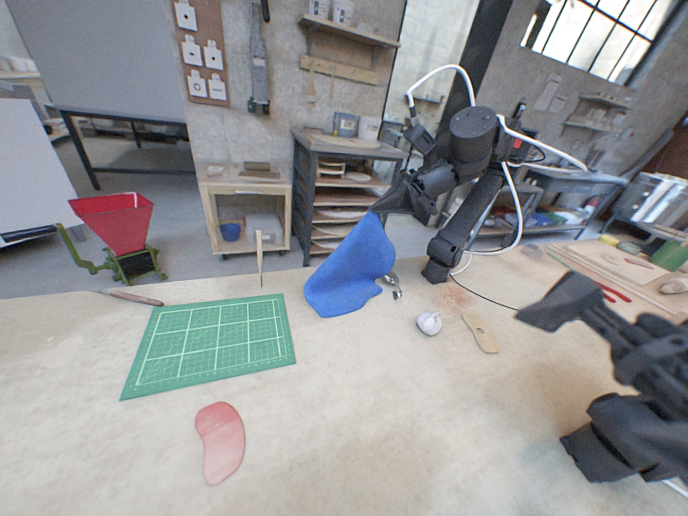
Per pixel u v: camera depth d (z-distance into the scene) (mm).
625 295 784
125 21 1879
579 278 219
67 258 1601
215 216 1917
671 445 141
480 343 508
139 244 1412
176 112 2296
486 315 594
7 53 3235
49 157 1448
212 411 333
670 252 980
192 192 2727
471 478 321
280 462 303
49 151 1440
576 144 3098
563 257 952
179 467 285
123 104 2131
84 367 357
